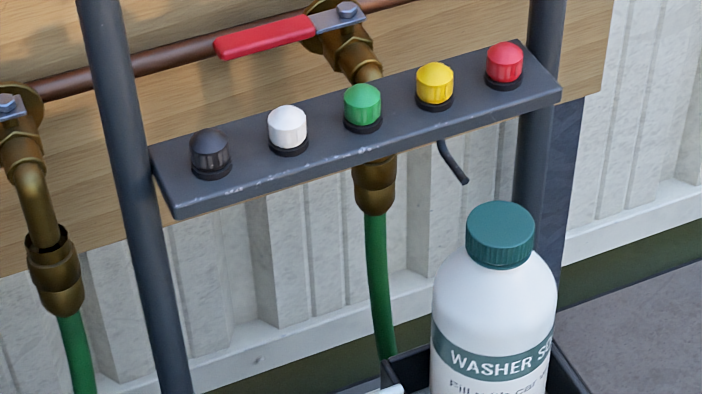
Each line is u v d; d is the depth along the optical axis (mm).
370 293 1072
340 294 1418
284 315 1402
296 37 898
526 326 792
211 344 1383
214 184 755
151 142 1016
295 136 762
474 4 1063
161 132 1014
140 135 747
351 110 774
